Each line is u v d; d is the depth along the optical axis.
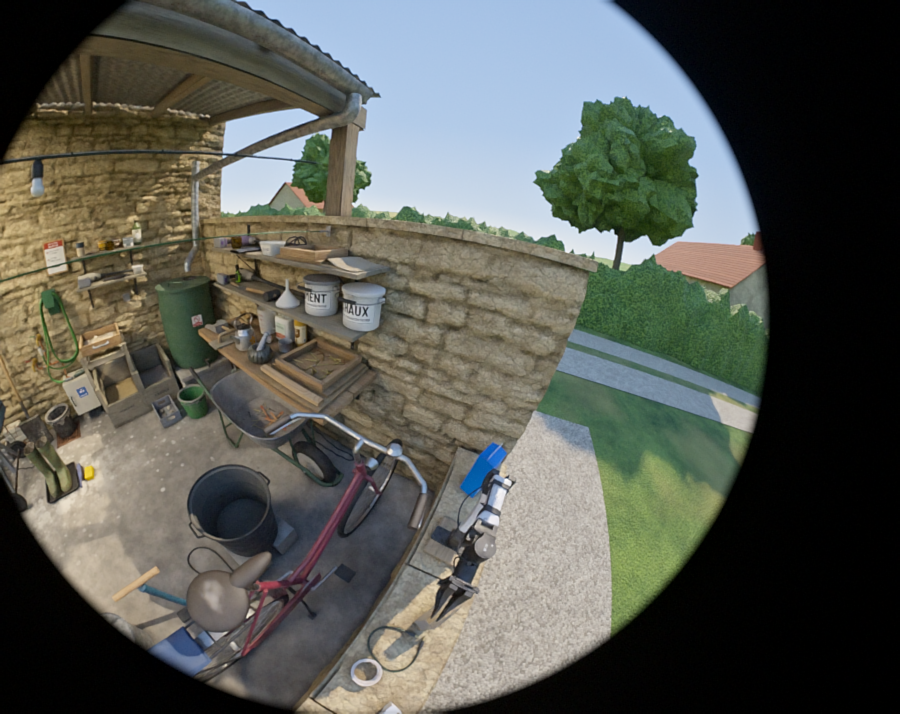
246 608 0.289
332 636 0.585
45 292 0.927
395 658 0.315
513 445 1.084
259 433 1.533
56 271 1.034
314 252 1.049
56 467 0.724
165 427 1.634
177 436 1.604
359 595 0.818
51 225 0.901
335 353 1.482
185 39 0.321
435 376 1.233
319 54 0.597
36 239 0.809
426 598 0.521
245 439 1.773
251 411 1.720
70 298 1.208
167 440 1.533
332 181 1.226
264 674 0.327
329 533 0.802
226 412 1.529
